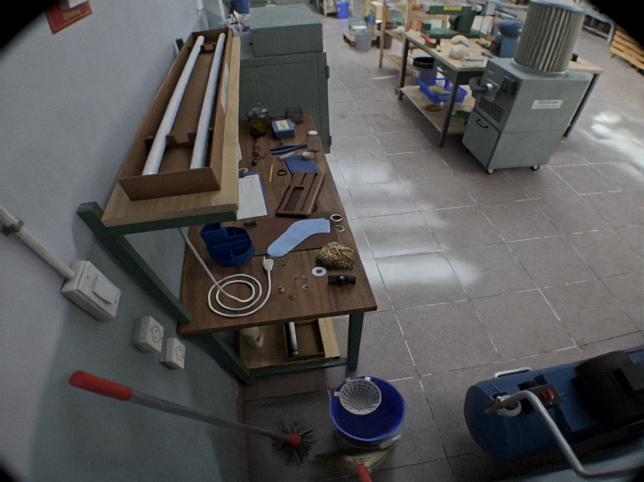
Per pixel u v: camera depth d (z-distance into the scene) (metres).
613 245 2.127
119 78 0.826
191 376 1.006
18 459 0.339
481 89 2.199
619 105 3.651
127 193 0.601
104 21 0.742
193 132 0.714
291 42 1.602
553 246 2.142
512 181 2.620
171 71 0.976
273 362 1.518
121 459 0.560
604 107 3.588
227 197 0.614
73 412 0.476
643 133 3.181
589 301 1.847
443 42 2.815
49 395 0.436
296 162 1.498
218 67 1.023
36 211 0.483
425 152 2.936
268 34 1.552
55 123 0.549
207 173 0.592
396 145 3.029
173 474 0.734
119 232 0.620
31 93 0.483
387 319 1.836
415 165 2.805
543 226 2.269
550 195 2.492
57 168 0.547
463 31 2.891
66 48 0.581
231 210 0.616
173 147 0.738
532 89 2.013
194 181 0.603
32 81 0.483
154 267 0.898
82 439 0.477
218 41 1.244
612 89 4.010
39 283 0.468
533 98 2.072
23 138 0.465
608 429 0.977
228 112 0.858
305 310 0.981
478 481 1.285
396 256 2.138
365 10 5.996
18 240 0.438
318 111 1.960
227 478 1.093
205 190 0.624
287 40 1.591
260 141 1.642
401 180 2.672
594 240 2.164
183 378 0.942
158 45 1.173
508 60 2.199
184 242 1.181
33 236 0.450
